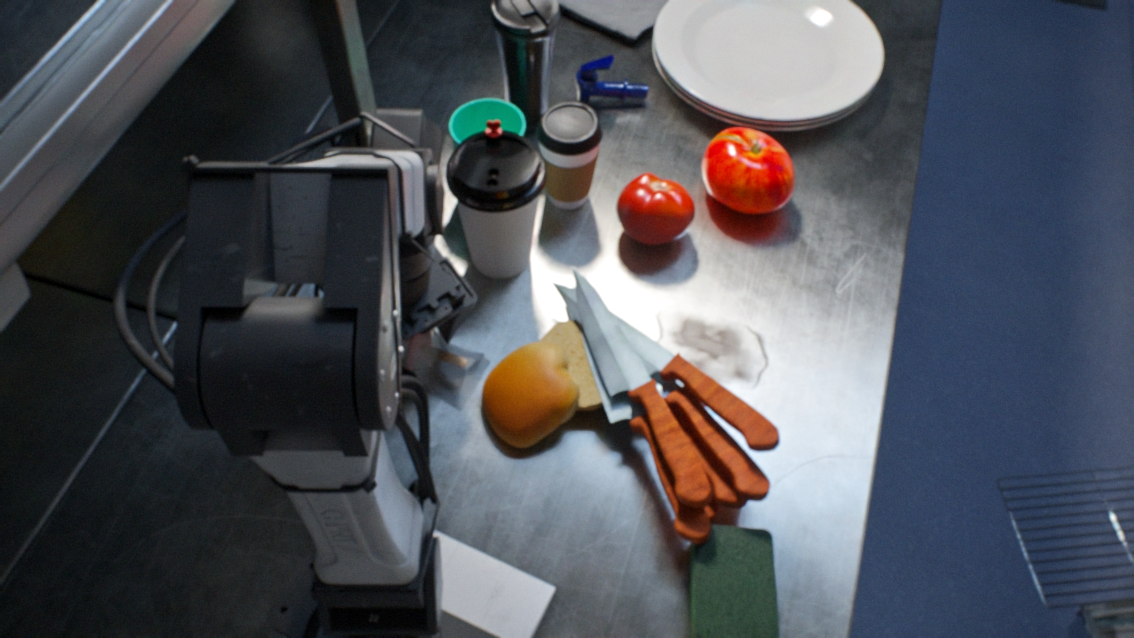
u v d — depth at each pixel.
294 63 1.165
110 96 0.537
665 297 0.968
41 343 0.924
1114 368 2.006
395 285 0.460
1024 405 1.950
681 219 0.961
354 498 0.518
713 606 0.752
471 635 0.746
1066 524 1.795
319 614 0.667
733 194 0.994
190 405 0.426
